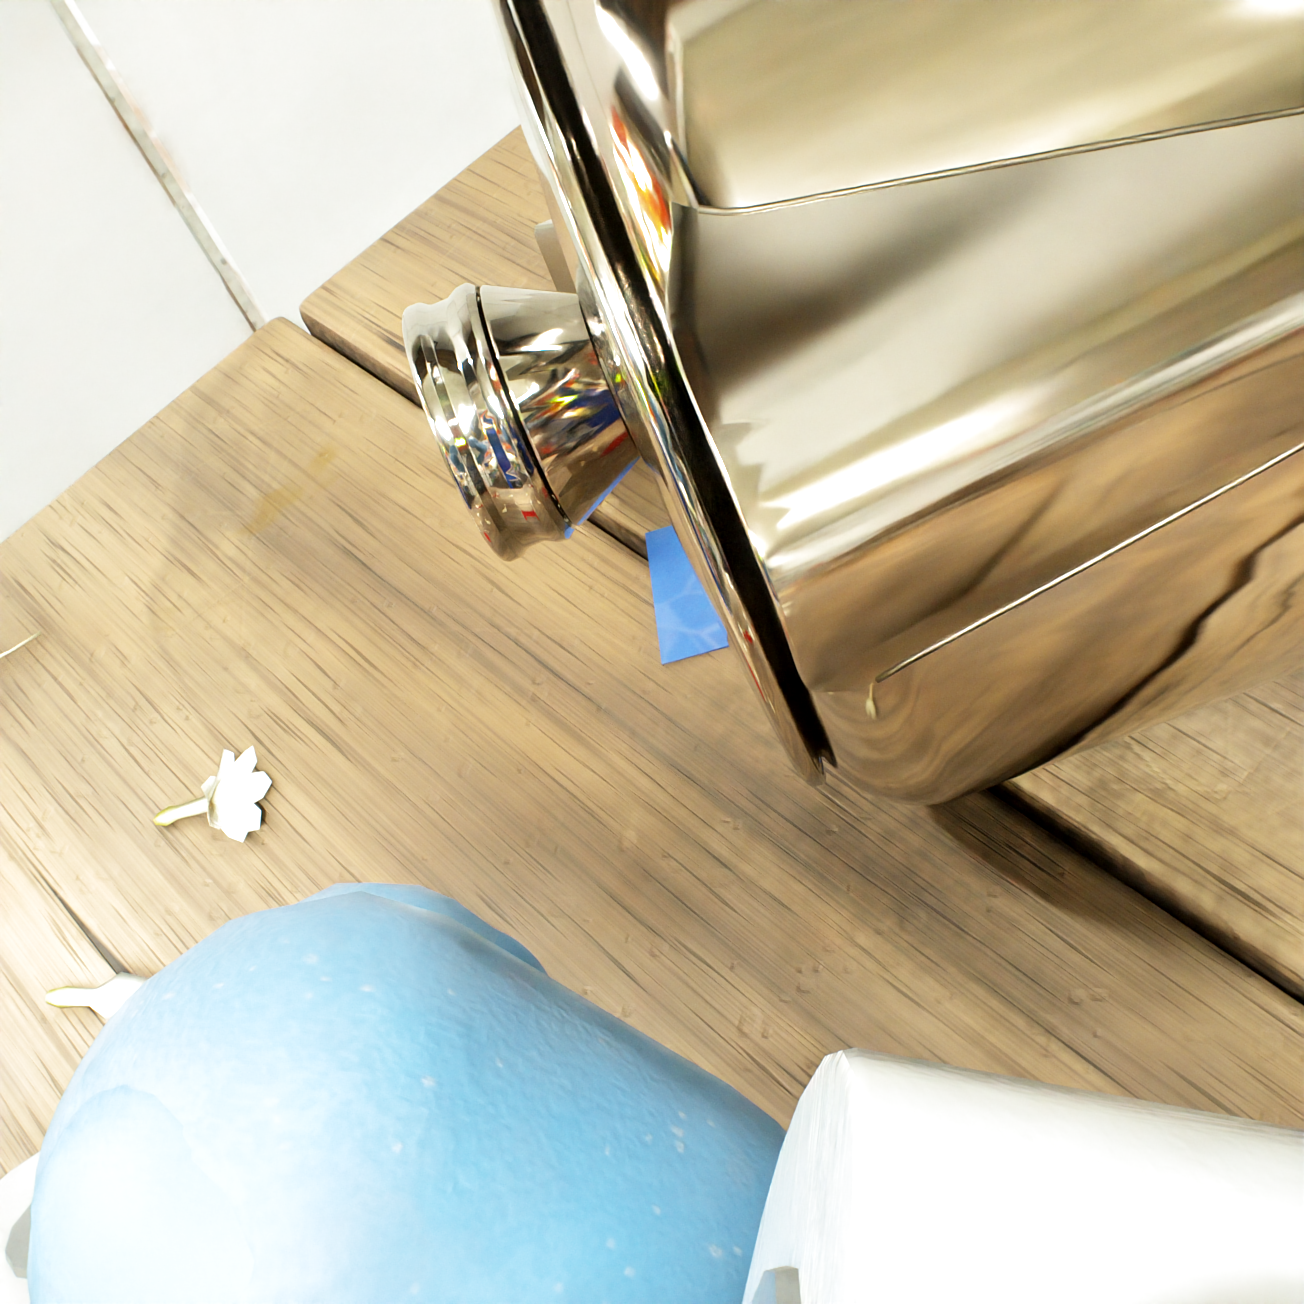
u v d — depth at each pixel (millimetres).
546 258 254
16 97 318
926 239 138
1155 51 139
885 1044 204
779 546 129
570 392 188
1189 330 133
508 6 158
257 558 284
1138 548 154
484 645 258
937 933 210
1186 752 214
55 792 268
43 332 343
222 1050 55
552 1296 55
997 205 139
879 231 139
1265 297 134
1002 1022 201
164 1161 53
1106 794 214
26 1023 243
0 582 301
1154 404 134
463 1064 56
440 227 322
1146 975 199
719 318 137
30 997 246
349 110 363
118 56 326
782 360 134
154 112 336
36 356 344
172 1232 52
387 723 255
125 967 244
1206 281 134
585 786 238
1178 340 133
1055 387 132
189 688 272
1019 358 132
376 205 377
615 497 268
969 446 131
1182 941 200
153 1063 56
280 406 305
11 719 280
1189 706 180
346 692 261
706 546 156
